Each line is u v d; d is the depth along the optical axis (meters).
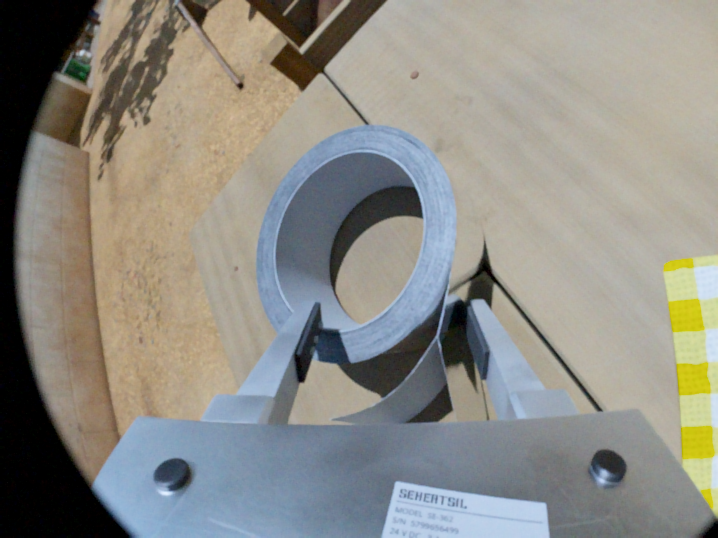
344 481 0.055
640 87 0.142
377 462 0.059
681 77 0.135
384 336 0.128
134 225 2.071
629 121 0.142
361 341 0.131
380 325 0.129
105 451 1.612
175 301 1.665
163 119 2.191
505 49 0.177
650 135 0.137
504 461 0.059
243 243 0.241
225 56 1.958
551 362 0.138
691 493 0.050
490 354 0.109
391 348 0.127
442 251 0.125
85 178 2.747
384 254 0.185
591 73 0.154
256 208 0.242
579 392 0.132
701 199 0.124
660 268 0.127
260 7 1.336
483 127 0.174
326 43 0.757
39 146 2.438
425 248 0.128
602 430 0.065
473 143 0.174
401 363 0.168
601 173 0.144
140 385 1.698
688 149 0.129
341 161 0.162
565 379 0.135
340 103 0.225
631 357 0.125
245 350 0.219
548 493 0.053
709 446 0.106
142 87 2.569
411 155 0.140
